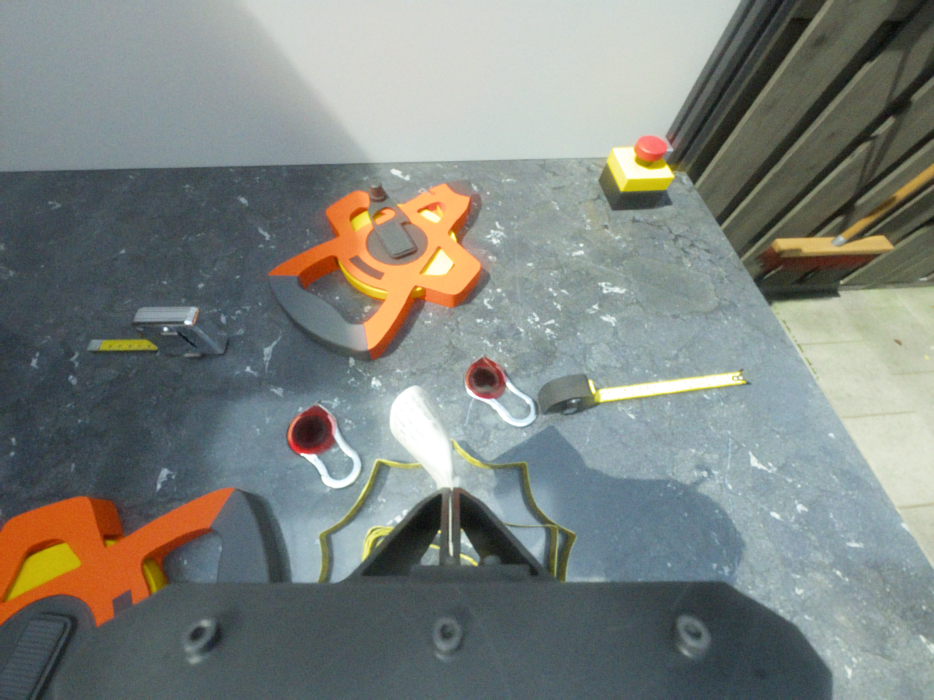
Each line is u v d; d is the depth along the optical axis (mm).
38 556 284
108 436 349
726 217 1181
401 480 343
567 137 558
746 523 341
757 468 366
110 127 475
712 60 476
